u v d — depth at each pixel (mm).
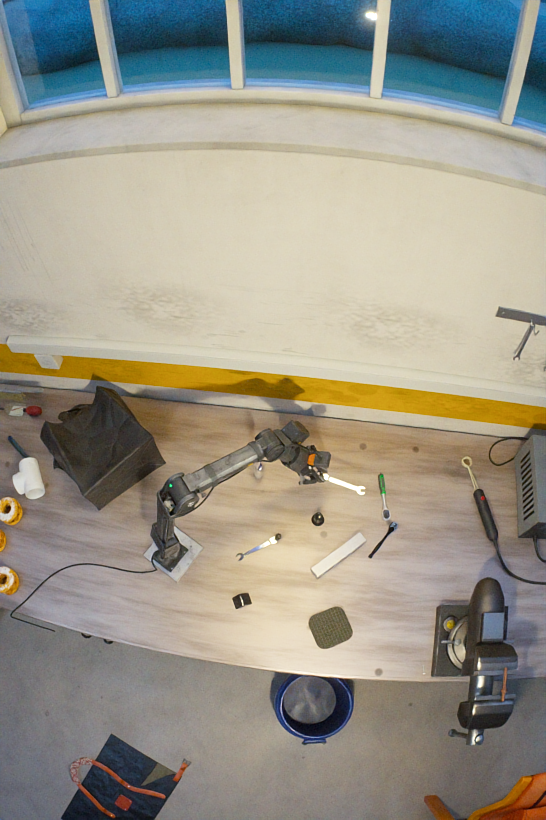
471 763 1948
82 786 1876
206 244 1225
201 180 1045
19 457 1822
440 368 1544
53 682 2170
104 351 1633
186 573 1621
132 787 1910
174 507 1338
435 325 1374
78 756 1981
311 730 2008
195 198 1094
